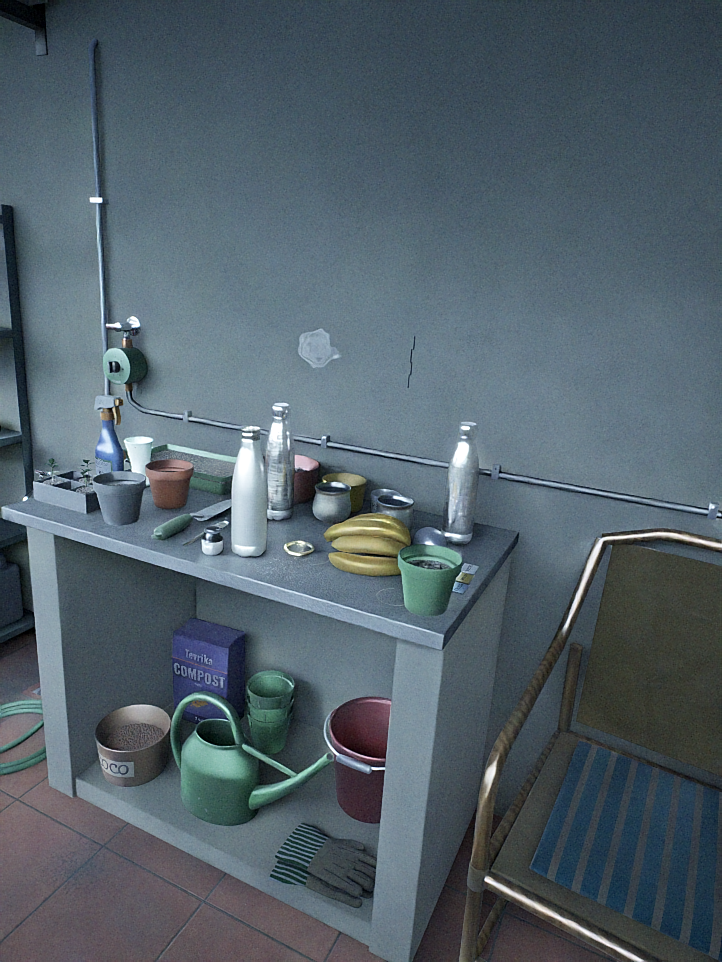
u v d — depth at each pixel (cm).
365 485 159.2
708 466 132.9
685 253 126.2
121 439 202.2
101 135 179.2
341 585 120.3
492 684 163.7
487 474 151.7
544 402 144.2
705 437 132.0
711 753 133.6
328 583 120.8
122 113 174.6
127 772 165.4
